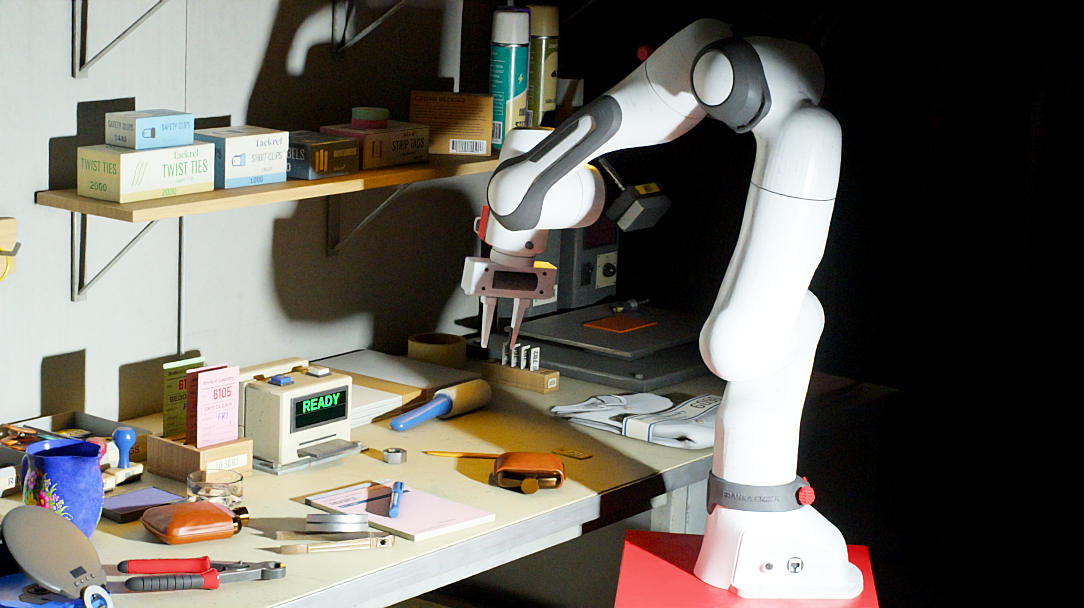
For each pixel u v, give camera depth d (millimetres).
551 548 3630
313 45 3743
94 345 3460
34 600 2659
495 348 4029
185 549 2926
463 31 4048
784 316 2928
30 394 3374
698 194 5902
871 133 5353
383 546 2967
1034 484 6750
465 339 3970
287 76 3706
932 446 7126
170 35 3485
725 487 3016
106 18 3377
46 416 3405
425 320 4090
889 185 5471
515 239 3298
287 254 3772
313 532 2981
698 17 5834
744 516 3010
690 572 3085
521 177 3155
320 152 3551
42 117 3309
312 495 3184
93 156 3272
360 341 3956
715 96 2913
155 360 3568
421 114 3866
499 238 3305
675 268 5972
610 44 6002
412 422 3544
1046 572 5536
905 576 5849
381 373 3777
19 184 3295
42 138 3315
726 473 3018
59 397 3420
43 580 2623
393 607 3765
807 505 3058
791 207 2918
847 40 5326
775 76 2921
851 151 5394
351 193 3876
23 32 3257
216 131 3473
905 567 5922
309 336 3848
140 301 3522
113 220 3451
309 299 3833
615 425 3570
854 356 6994
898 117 5445
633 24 5953
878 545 6097
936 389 7269
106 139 3327
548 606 3649
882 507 6447
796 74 2950
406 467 3343
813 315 3034
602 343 3867
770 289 2926
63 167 3356
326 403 3346
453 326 4158
